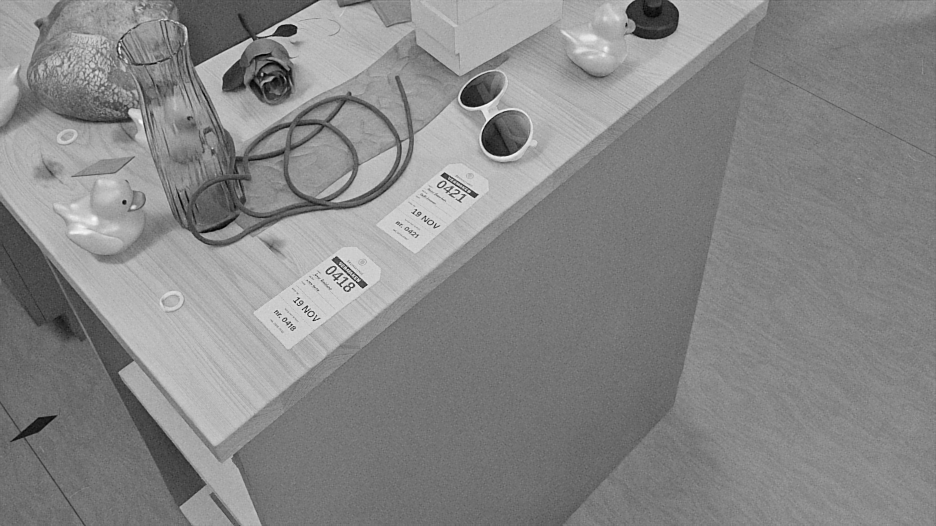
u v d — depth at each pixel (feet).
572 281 3.962
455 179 3.296
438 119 3.513
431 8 3.536
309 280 3.029
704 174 4.461
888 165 7.438
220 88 3.707
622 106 3.505
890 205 7.158
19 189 3.389
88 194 3.132
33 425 6.277
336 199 3.266
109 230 3.048
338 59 3.788
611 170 3.709
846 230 7.018
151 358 2.862
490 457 4.262
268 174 3.364
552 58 3.716
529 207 3.302
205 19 4.019
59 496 5.927
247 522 3.958
